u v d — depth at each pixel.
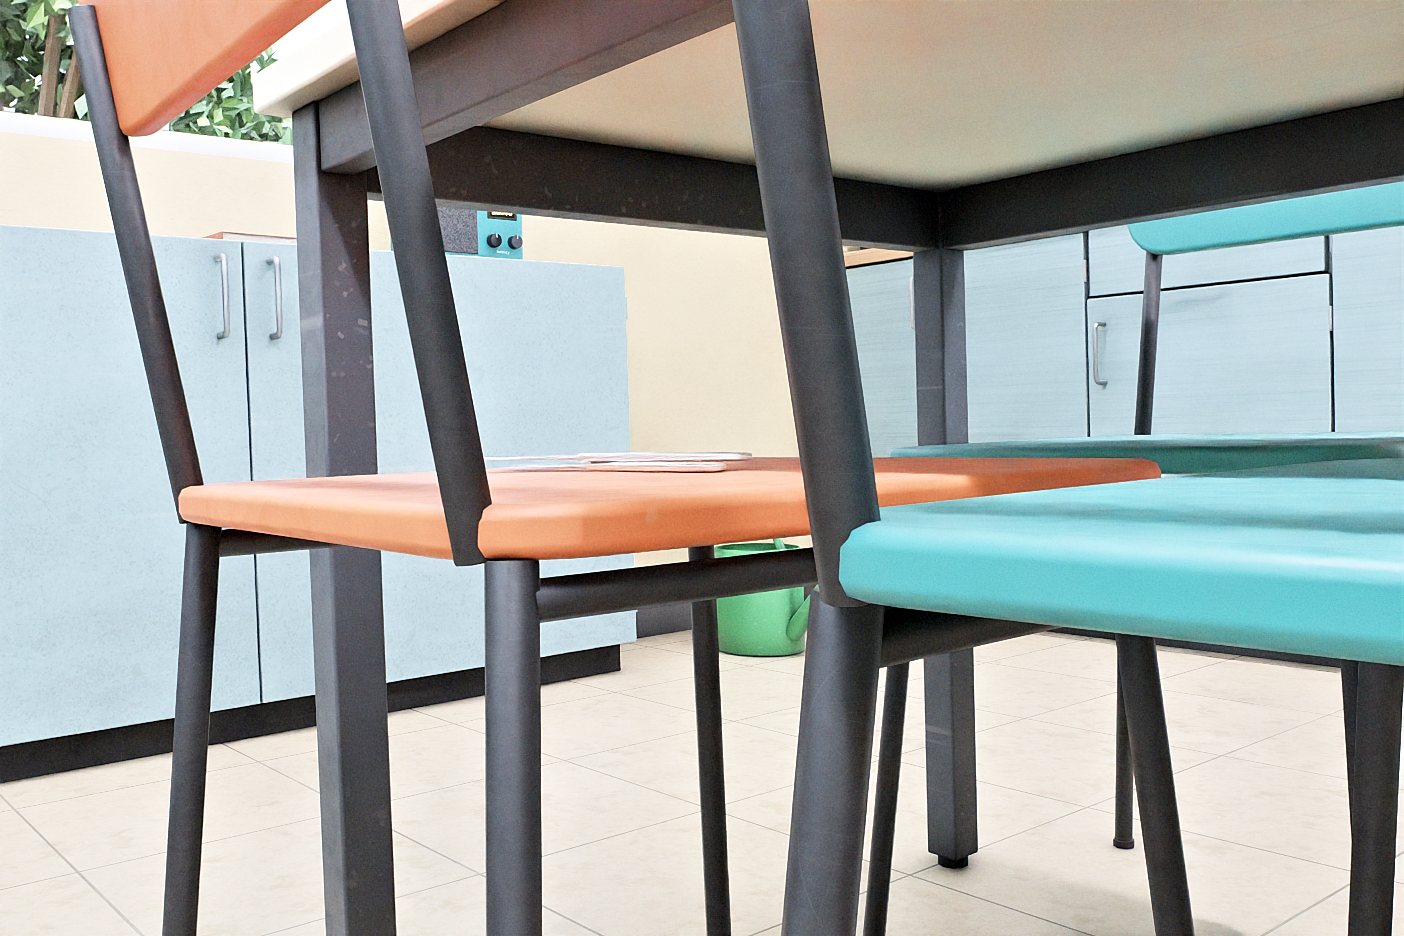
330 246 0.894
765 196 0.307
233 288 1.974
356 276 0.907
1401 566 0.214
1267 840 1.410
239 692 1.983
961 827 1.348
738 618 2.629
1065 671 2.372
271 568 2.015
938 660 1.348
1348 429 2.224
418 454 2.179
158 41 0.604
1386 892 0.588
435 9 0.706
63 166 2.115
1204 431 2.432
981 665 2.454
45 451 1.803
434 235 0.426
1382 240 2.166
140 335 0.694
